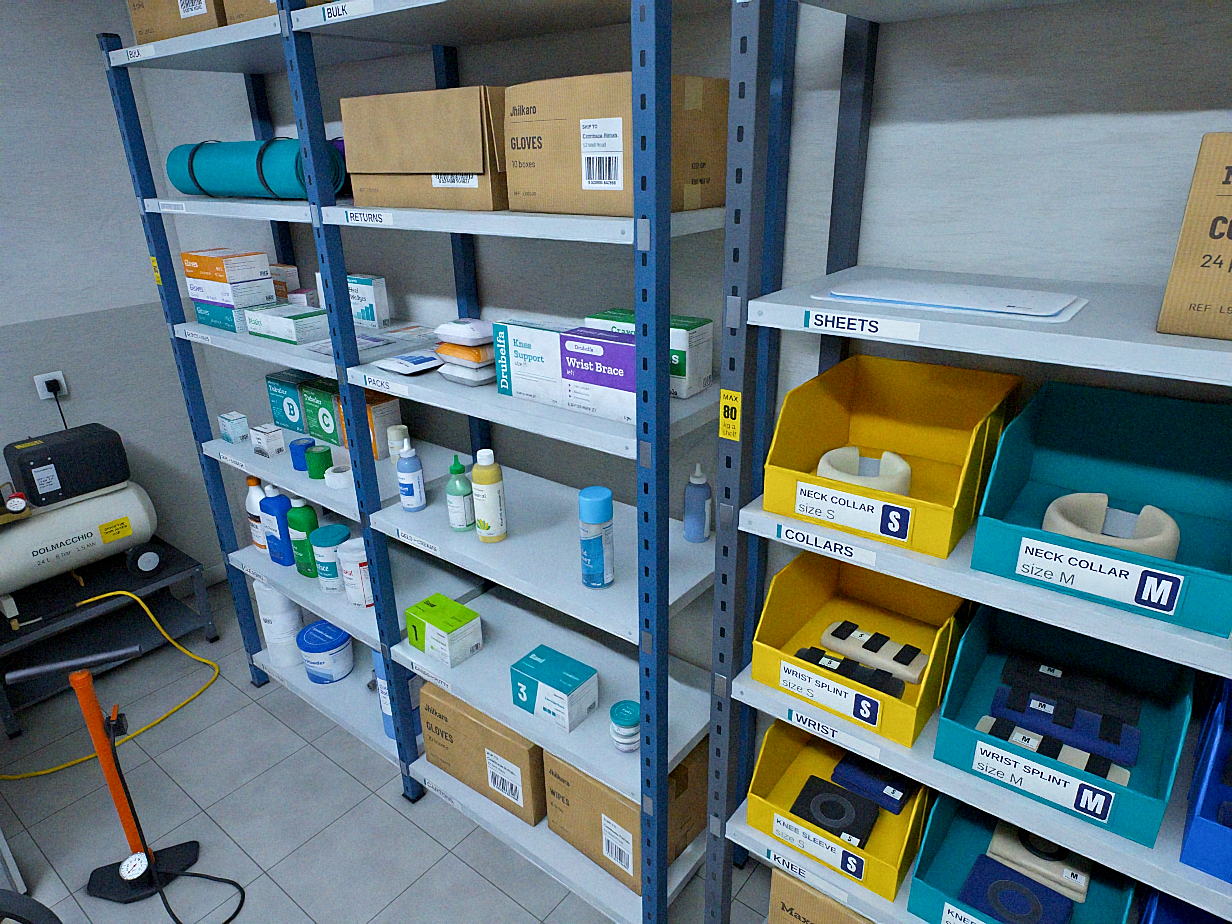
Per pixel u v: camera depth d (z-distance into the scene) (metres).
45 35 2.484
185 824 2.132
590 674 1.706
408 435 2.140
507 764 1.913
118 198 2.741
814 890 1.408
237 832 2.103
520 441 2.063
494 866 1.984
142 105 2.737
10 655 2.728
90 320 2.755
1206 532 1.078
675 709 1.749
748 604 1.682
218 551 3.315
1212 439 1.087
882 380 1.353
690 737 1.665
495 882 1.940
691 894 1.896
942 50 1.177
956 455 1.316
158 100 2.695
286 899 1.910
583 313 1.787
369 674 2.517
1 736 2.476
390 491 1.973
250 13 1.648
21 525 2.467
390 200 1.515
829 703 1.223
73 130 2.596
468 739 1.986
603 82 1.133
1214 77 0.998
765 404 1.502
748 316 1.076
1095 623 0.915
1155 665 1.225
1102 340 0.822
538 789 1.912
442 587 2.261
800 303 1.039
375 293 2.047
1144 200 1.082
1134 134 1.066
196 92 2.526
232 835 2.094
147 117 2.757
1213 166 0.765
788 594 1.351
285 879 1.963
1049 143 1.130
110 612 3.013
